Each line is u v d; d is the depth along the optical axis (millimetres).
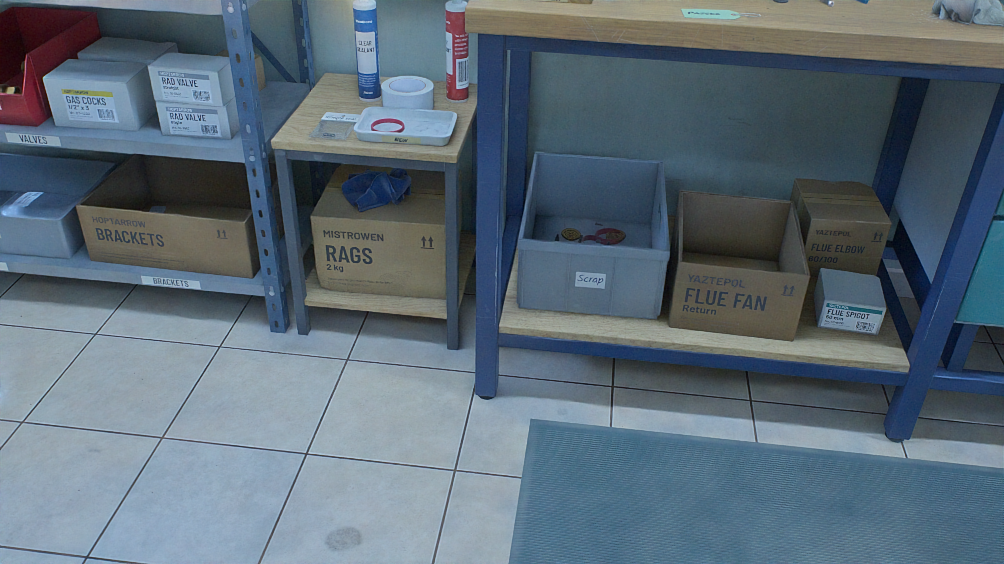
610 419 1912
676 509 1704
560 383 2003
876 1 1524
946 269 1638
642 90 2107
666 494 1734
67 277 2295
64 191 2369
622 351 1835
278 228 2201
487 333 1847
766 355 1797
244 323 2154
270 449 1814
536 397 1962
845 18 1443
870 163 2135
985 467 1820
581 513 1690
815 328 1861
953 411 1959
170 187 2330
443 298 2080
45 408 1894
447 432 1865
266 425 1869
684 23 1411
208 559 1586
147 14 2157
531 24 1443
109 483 1727
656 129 2155
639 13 1437
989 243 1598
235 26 1720
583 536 1645
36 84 1917
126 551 1596
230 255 2052
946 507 1726
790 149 2141
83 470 1752
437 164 1832
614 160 2105
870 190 2050
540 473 1771
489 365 1893
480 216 1697
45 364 2011
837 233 1951
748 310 1796
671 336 1826
